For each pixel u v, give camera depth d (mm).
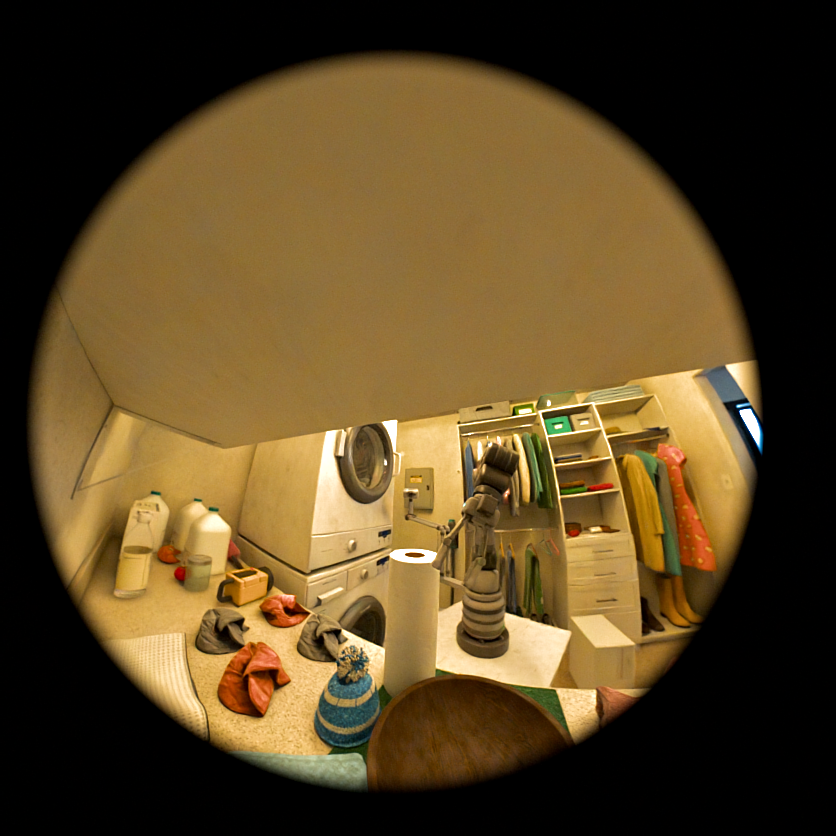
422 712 140
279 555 636
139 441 556
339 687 162
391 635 244
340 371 116
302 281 62
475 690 161
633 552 789
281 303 70
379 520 1031
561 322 68
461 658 398
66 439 79
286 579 573
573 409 1478
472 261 53
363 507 920
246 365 109
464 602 536
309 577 550
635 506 931
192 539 460
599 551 905
